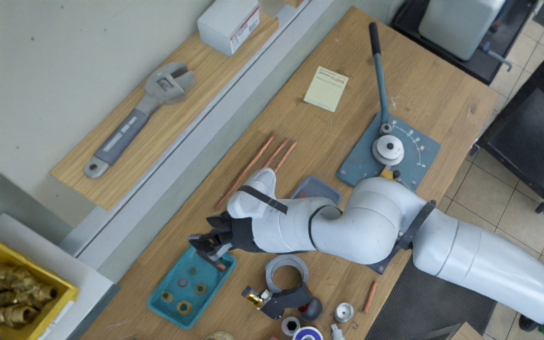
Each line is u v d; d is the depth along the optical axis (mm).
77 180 559
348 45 1292
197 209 1043
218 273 997
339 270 1053
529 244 2196
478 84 1327
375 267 1060
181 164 852
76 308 536
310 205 472
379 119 1207
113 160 566
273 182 527
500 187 2283
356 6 1409
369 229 405
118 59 559
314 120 1184
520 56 2627
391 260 1084
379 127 1186
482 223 2191
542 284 394
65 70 495
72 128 553
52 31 453
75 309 535
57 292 528
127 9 527
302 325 993
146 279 969
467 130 1261
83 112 555
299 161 1134
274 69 1096
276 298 935
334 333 972
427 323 1962
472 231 415
